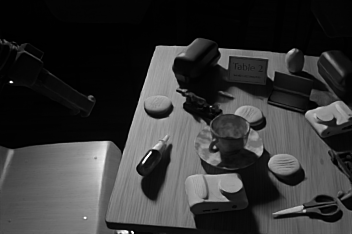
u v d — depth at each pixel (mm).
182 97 1056
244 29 2065
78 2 1985
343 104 991
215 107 988
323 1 2001
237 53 1176
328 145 962
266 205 862
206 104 1018
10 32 2597
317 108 991
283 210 849
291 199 871
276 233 823
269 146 957
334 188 889
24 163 1329
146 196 874
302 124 1002
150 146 956
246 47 2500
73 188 1266
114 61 2415
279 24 2268
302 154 944
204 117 1012
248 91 1072
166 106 1018
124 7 1933
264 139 970
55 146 1371
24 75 628
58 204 1232
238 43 2036
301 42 1814
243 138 876
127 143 962
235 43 2002
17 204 1233
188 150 949
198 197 822
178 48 1191
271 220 841
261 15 2753
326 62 1063
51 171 1307
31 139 2040
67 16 1897
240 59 1056
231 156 928
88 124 2093
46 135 2053
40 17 2514
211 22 1938
